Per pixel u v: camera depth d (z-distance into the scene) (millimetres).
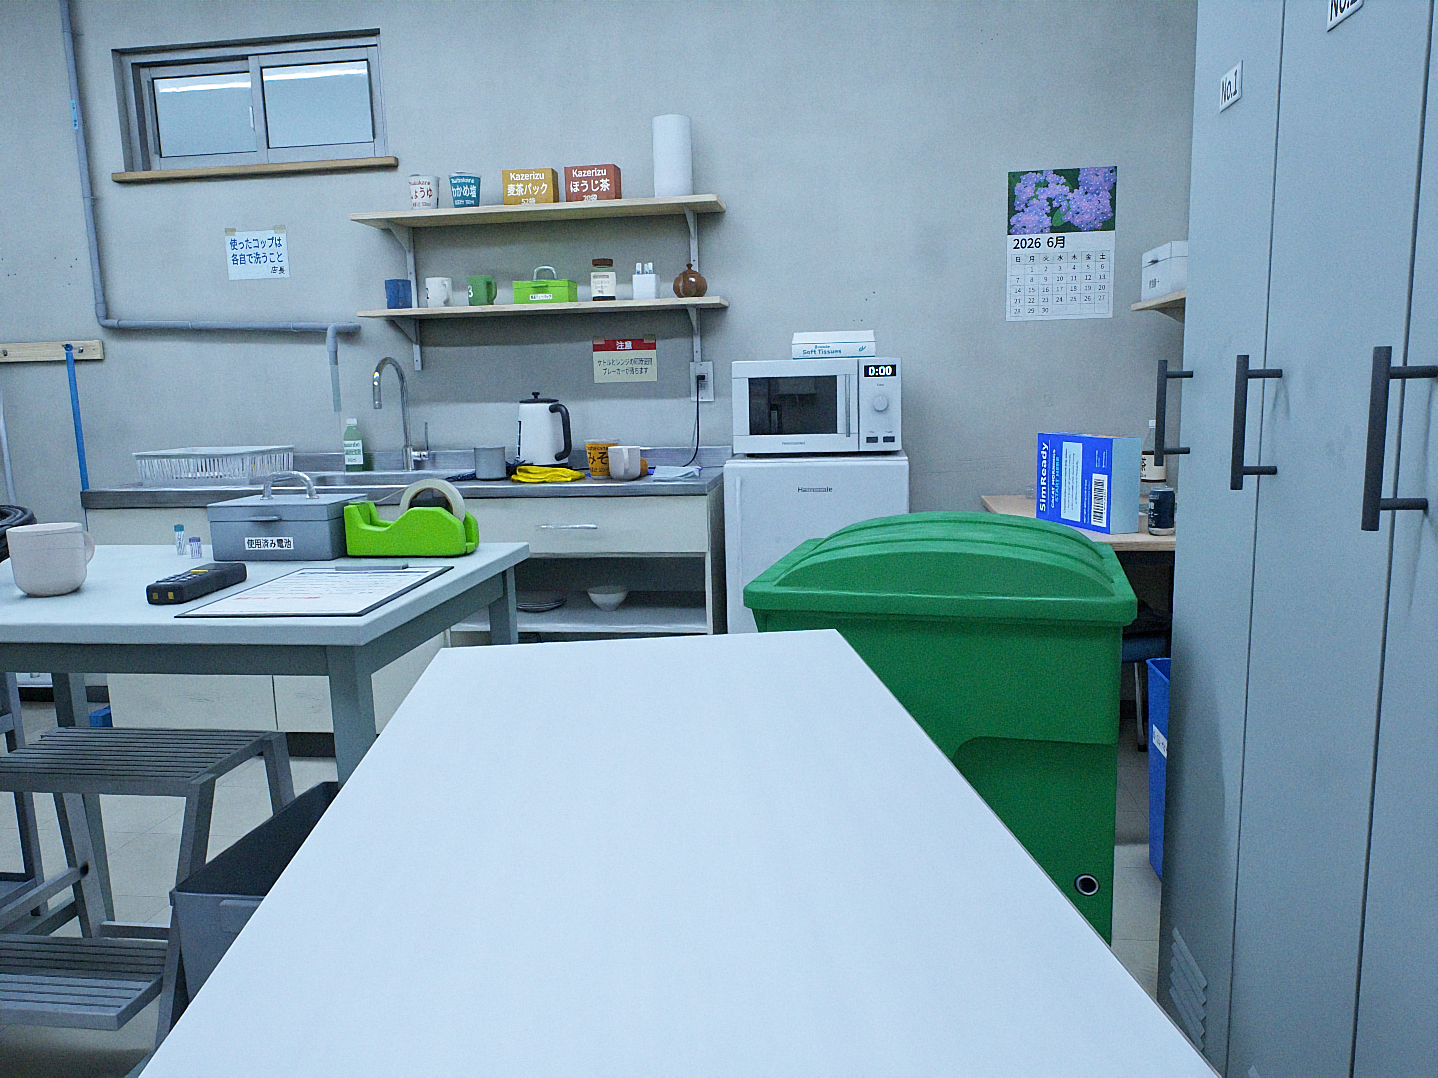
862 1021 439
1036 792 1446
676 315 3205
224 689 3018
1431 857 795
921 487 3188
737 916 529
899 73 3007
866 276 3110
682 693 911
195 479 3062
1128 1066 406
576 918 531
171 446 3503
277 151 3343
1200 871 1351
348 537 1633
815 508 2711
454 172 3227
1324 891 982
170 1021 1466
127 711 3073
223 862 1494
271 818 1618
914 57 2995
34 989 1455
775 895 549
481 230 3244
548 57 3133
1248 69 1166
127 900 2233
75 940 1583
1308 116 1008
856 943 500
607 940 509
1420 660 809
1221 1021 1273
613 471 2819
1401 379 837
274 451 3163
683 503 2747
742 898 547
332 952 505
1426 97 802
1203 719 1335
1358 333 908
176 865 2393
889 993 459
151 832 2579
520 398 3314
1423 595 804
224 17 3246
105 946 1562
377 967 491
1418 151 809
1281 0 1072
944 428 3151
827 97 3044
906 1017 441
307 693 2984
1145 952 1924
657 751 769
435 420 3363
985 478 3158
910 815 644
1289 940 1065
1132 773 2780
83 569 1418
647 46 3089
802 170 3087
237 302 3390
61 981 1473
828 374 2763
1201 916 1347
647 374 3245
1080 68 2941
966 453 3154
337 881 579
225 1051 431
